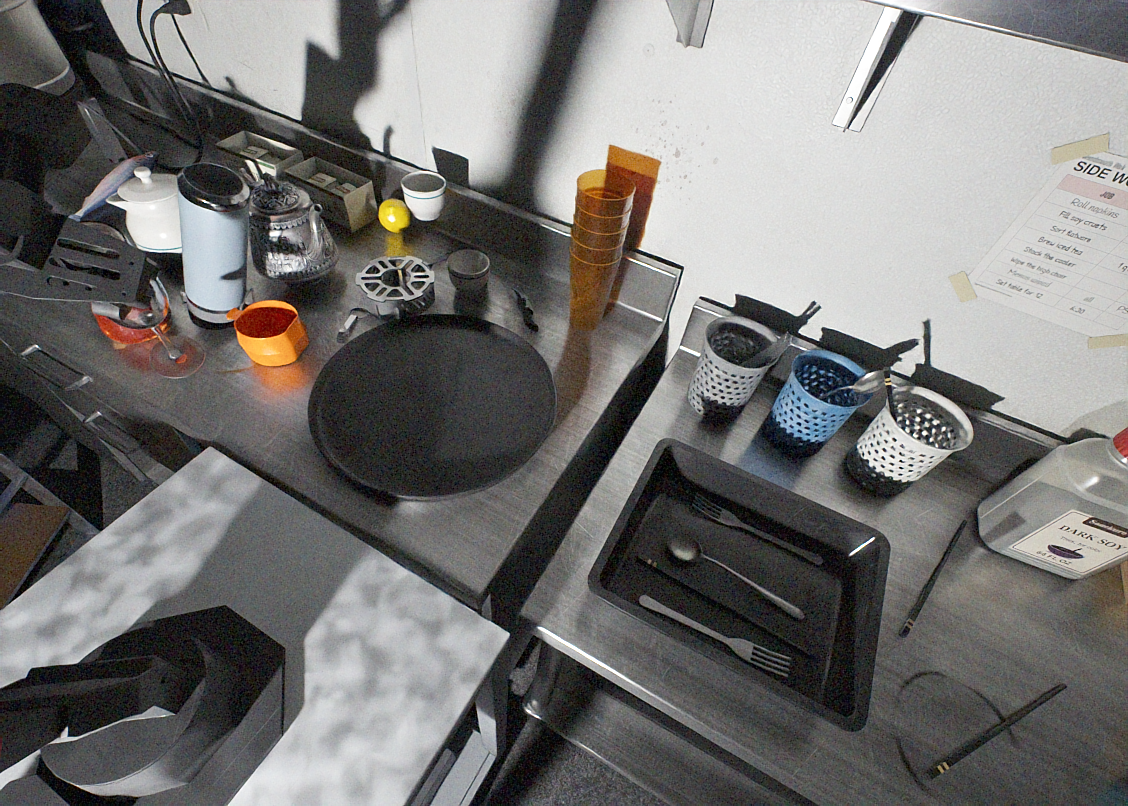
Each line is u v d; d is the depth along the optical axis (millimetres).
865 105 640
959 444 727
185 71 1174
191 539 638
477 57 835
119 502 1623
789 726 611
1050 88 559
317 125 1093
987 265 692
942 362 805
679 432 863
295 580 619
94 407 1101
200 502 668
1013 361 756
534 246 989
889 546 692
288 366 825
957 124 614
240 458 721
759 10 631
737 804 1067
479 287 943
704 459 753
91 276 405
